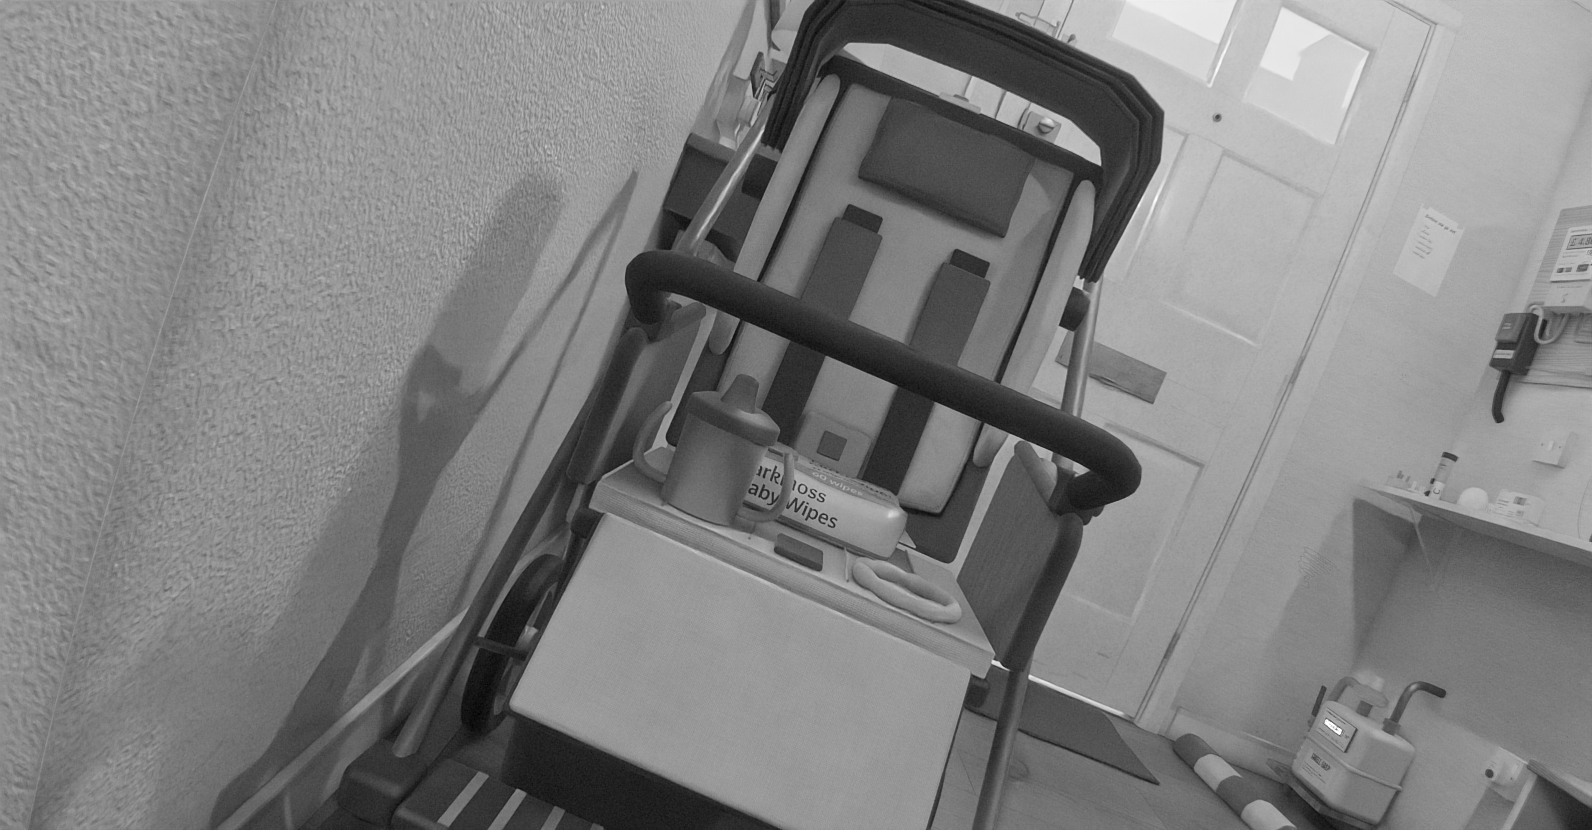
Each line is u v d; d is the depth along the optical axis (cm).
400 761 63.3
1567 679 185.0
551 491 80.0
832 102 99.6
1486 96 240.7
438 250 71.2
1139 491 253.2
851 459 94.0
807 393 95.5
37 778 44.1
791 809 61.9
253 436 54.5
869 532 82.2
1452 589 229.9
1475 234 244.4
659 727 62.8
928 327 96.0
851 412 96.0
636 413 79.8
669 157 145.3
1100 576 255.6
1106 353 248.8
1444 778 207.8
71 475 42.5
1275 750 257.7
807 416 94.7
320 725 87.8
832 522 81.9
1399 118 241.9
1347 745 220.3
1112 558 255.1
